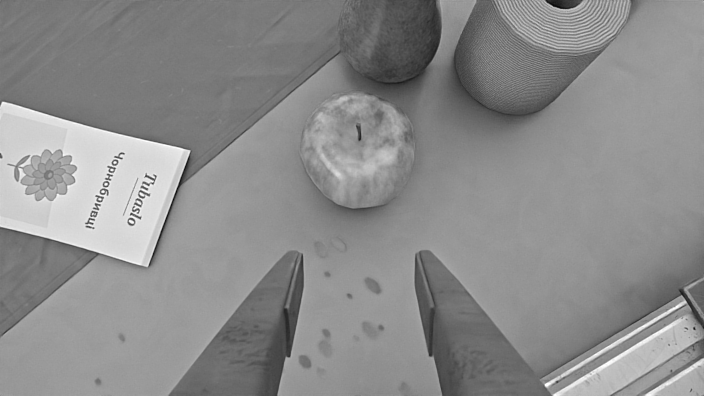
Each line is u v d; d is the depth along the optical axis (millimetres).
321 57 364
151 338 308
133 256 317
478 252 335
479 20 311
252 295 132
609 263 339
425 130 356
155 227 323
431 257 155
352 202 293
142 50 357
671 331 285
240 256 325
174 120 345
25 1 361
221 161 340
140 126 342
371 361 313
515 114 361
